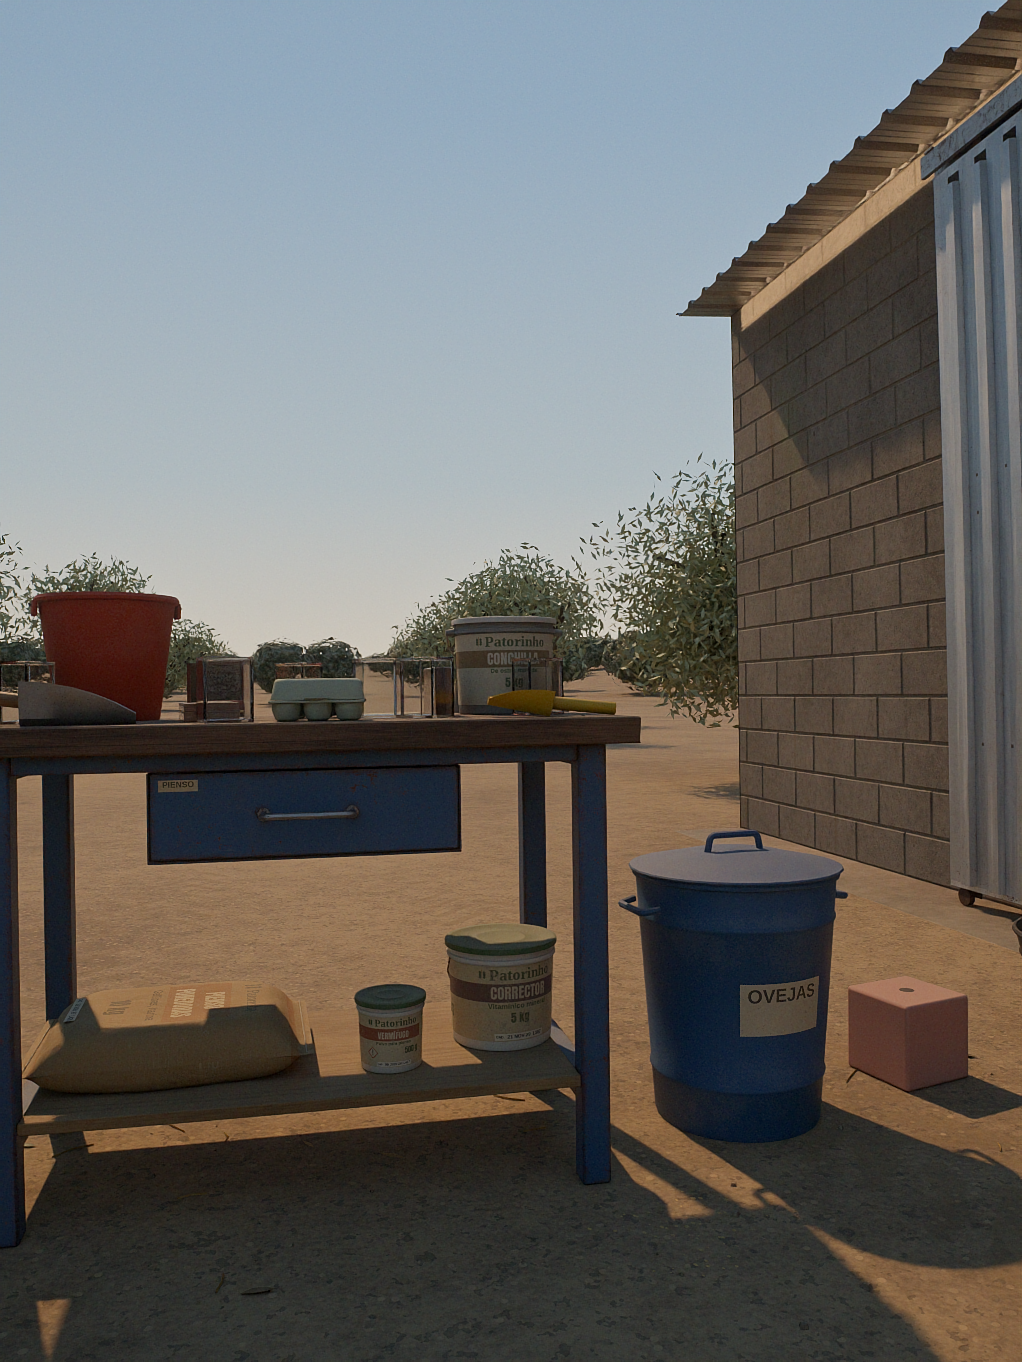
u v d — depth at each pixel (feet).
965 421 12.469
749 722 19.804
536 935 6.375
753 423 19.503
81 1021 5.608
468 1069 5.768
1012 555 11.713
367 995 5.872
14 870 5.124
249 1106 5.281
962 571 12.487
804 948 6.149
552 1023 6.756
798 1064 6.182
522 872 7.071
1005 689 11.860
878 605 15.386
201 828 5.251
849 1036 7.355
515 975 6.044
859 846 15.968
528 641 6.511
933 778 14.092
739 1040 6.112
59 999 6.390
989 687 12.020
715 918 6.107
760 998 6.084
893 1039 6.962
